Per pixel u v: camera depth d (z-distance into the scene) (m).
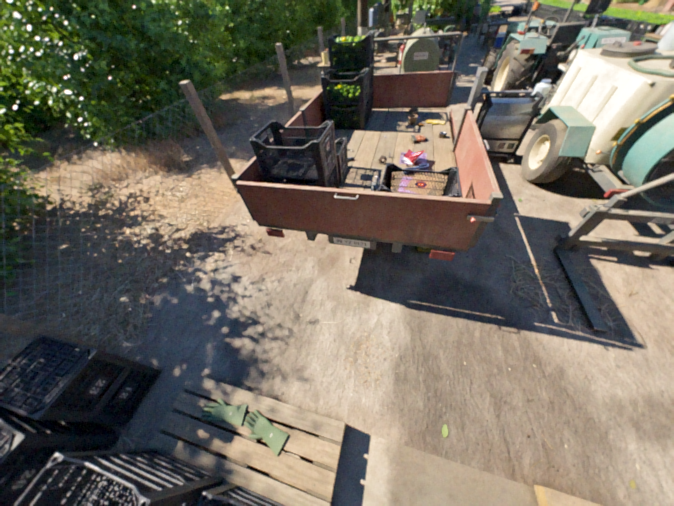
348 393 1.618
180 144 4.846
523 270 2.149
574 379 1.559
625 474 1.252
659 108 1.865
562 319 1.831
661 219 1.816
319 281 2.278
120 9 3.892
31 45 3.483
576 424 1.405
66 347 1.420
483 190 1.424
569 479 1.259
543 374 1.594
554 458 1.316
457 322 1.888
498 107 2.969
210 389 1.586
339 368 1.731
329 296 2.154
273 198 1.593
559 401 1.487
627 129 2.030
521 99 2.995
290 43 8.831
